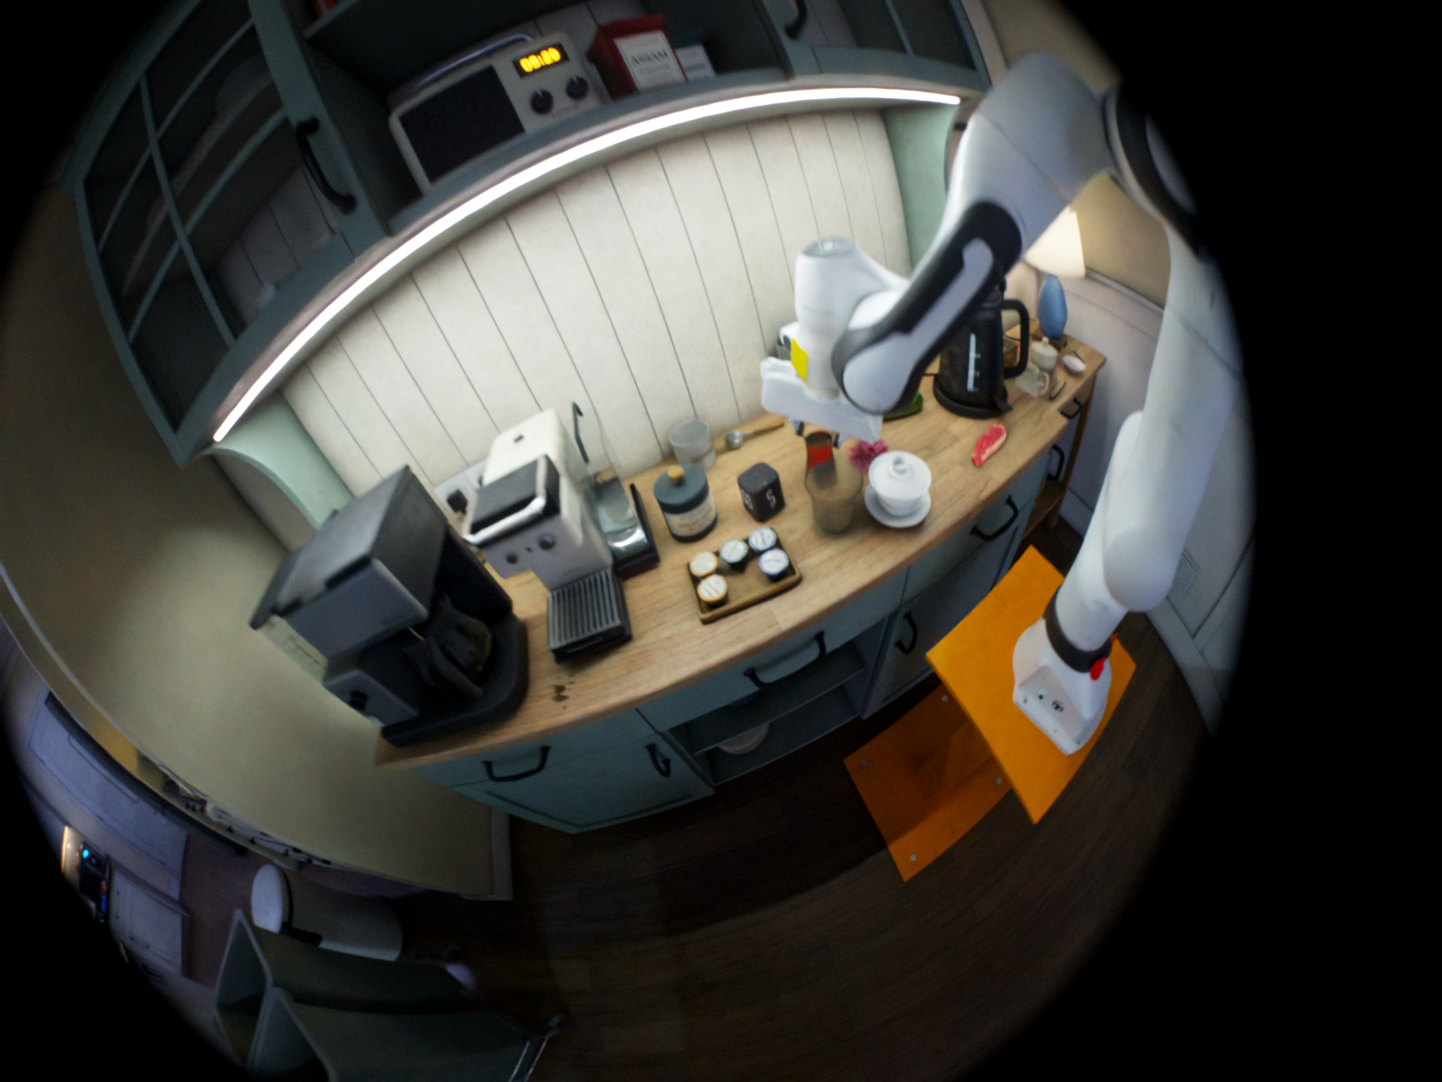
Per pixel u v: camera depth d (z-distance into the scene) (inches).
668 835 38.96
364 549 13.73
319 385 24.82
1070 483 33.46
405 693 21.08
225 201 11.77
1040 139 2.96
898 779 30.86
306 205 17.44
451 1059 9.46
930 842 23.29
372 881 41.81
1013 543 23.70
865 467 23.32
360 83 11.54
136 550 14.65
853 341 12.38
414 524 18.00
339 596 14.31
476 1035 14.57
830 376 17.56
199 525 22.34
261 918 17.85
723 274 25.88
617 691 19.99
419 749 21.48
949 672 16.40
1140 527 4.02
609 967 27.13
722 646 19.39
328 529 18.34
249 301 19.50
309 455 26.00
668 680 19.28
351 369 24.78
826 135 19.93
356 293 16.93
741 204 23.07
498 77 11.61
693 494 23.57
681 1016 19.73
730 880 31.83
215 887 35.92
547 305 25.47
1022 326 16.10
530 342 26.64
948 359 21.26
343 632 15.42
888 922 19.37
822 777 36.37
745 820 36.78
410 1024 12.07
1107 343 18.80
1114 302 14.84
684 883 33.50
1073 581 9.17
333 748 28.29
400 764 21.36
